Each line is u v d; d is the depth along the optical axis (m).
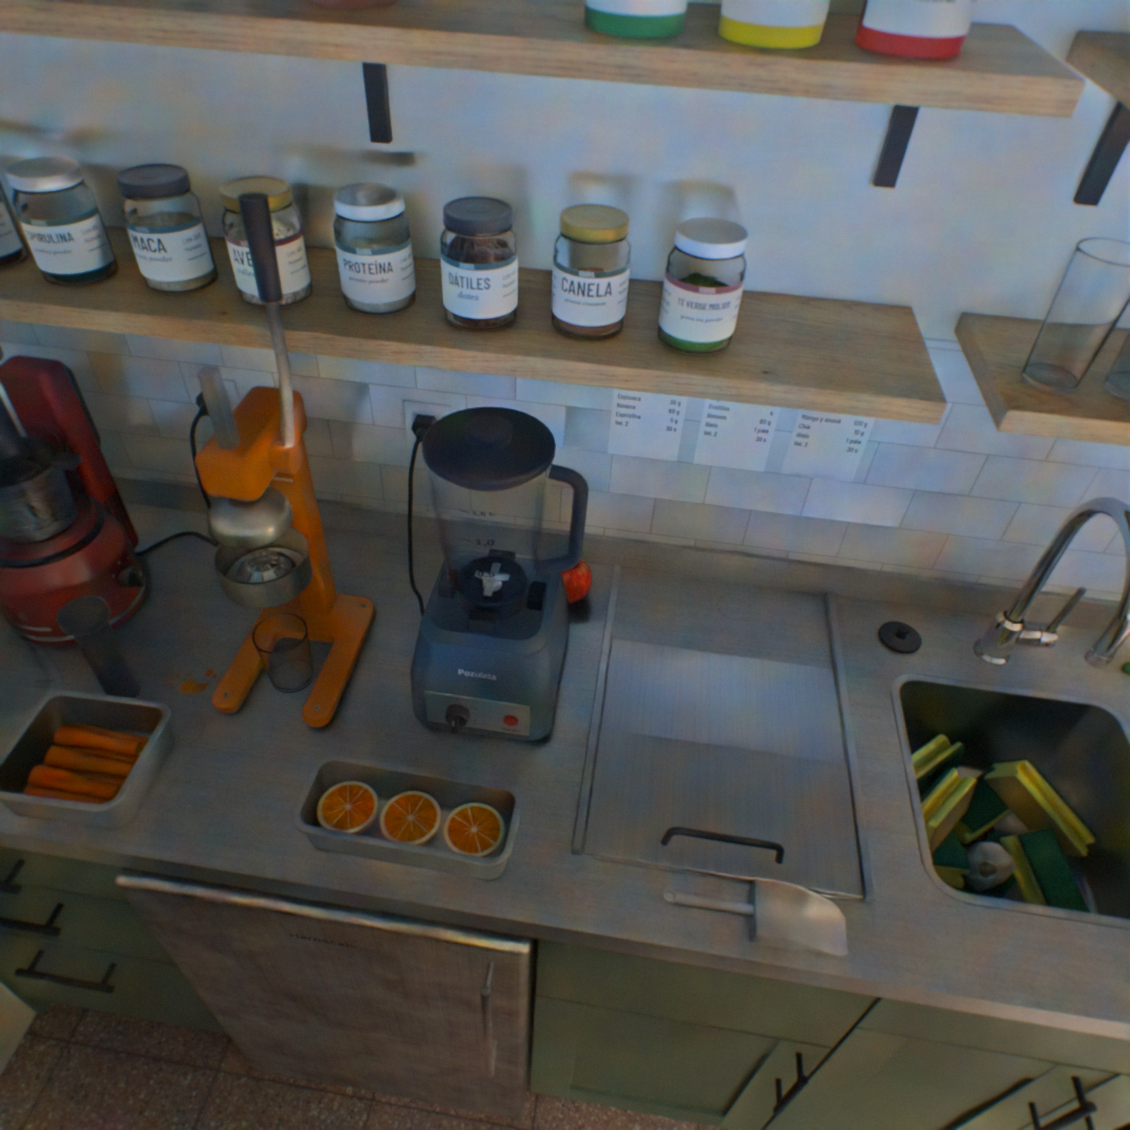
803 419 1.144
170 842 0.993
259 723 1.123
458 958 1.007
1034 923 0.959
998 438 1.120
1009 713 1.240
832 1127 1.393
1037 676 1.238
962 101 0.669
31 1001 1.611
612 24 0.698
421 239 1.061
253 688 1.167
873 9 0.680
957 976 0.912
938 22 0.662
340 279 0.941
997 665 1.250
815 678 1.209
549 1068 1.382
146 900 1.034
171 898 1.016
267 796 1.043
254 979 1.186
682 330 0.887
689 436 1.193
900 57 0.683
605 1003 1.133
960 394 1.084
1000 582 1.291
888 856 1.014
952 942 0.939
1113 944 0.944
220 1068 1.599
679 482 1.253
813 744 1.123
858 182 0.935
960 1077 1.141
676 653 1.234
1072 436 0.857
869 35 0.691
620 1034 1.234
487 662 1.017
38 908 1.222
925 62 0.673
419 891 0.960
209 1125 1.531
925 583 1.300
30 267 1.008
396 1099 1.572
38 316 0.953
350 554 1.379
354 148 0.995
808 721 1.151
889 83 0.668
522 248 1.048
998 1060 1.058
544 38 0.686
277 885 0.975
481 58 0.700
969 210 0.938
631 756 1.091
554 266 0.892
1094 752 1.226
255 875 0.966
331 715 1.118
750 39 0.691
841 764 1.094
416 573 1.351
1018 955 0.931
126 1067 1.595
